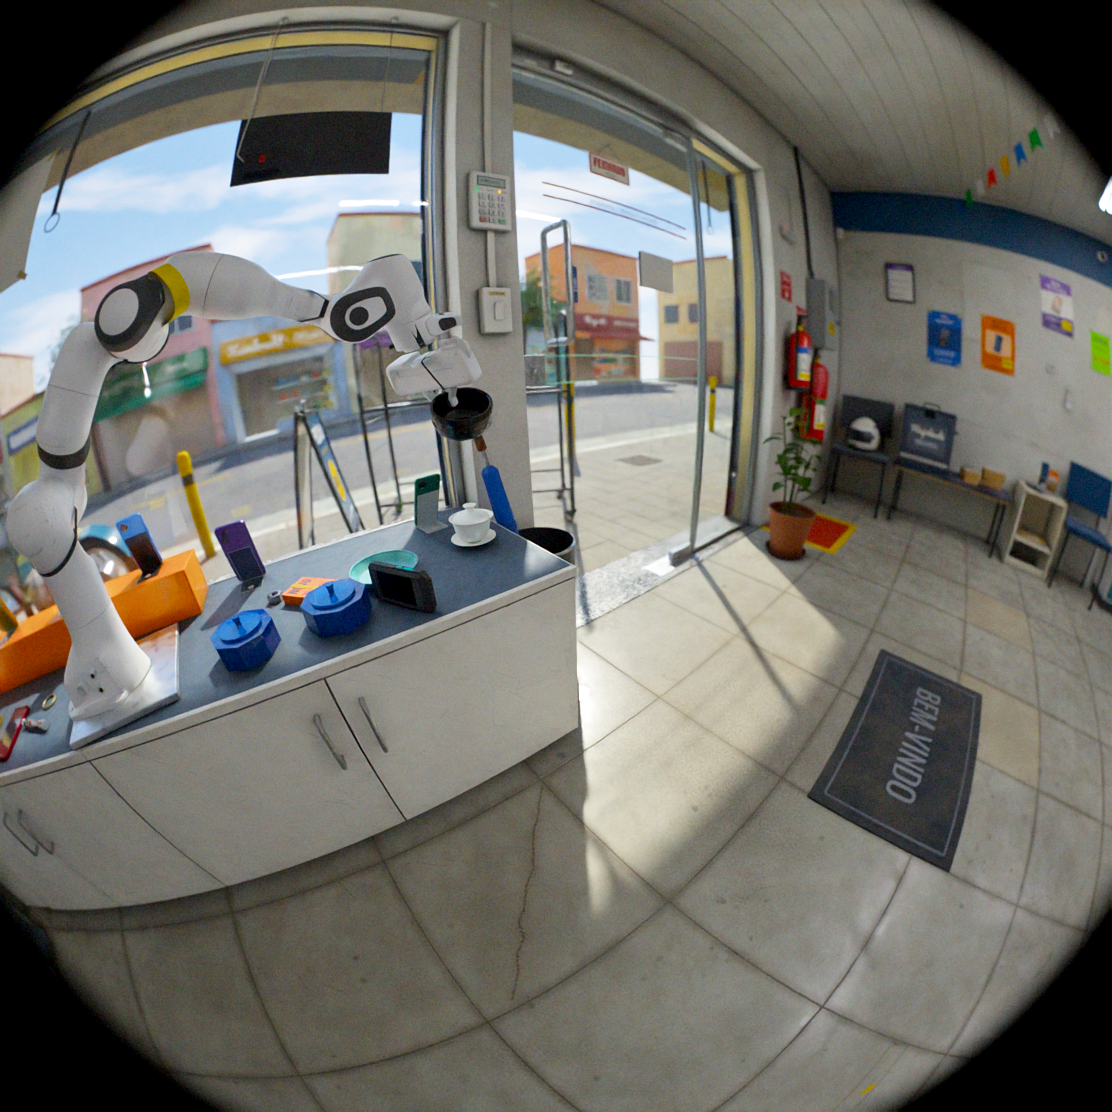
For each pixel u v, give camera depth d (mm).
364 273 521
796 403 2202
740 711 1079
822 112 984
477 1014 376
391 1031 306
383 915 562
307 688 527
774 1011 305
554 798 875
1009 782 519
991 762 616
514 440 1101
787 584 1703
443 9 365
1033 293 968
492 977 458
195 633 587
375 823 685
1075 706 553
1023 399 1390
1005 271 1095
